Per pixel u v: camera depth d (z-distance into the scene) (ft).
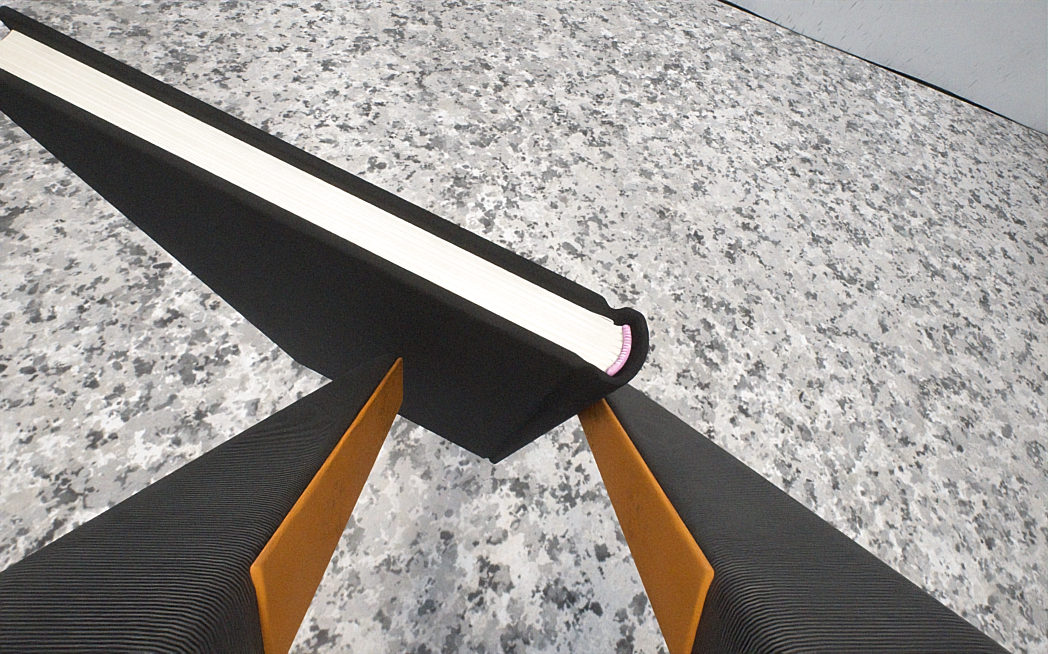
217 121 0.253
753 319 1.078
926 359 1.115
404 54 1.311
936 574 0.865
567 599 0.737
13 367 0.753
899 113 1.648
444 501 0.773
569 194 1.165
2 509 0.664
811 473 0.918
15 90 0.239
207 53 1.173
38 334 0.784
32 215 0.883
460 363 0.310
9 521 0.659
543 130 1.263
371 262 0.226
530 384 0.277
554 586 0.742
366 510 0.746
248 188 0.245
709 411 0.943
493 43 1.412
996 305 1.253
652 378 0.956
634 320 0.241
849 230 1.293
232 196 0.231
